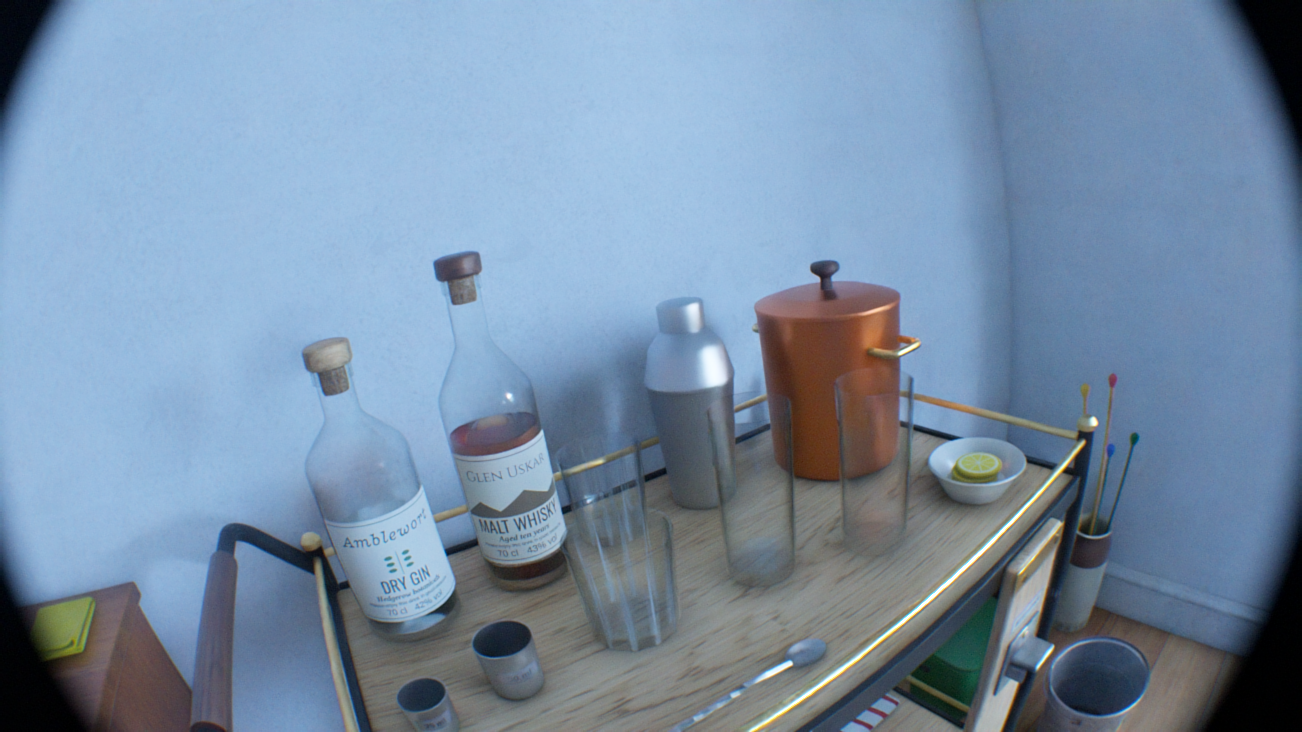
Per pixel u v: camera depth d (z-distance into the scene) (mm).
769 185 836
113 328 443
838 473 619
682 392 574
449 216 624
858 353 581
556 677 403
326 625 404
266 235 526
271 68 496
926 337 1080
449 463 659
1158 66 769
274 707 562
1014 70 1076
